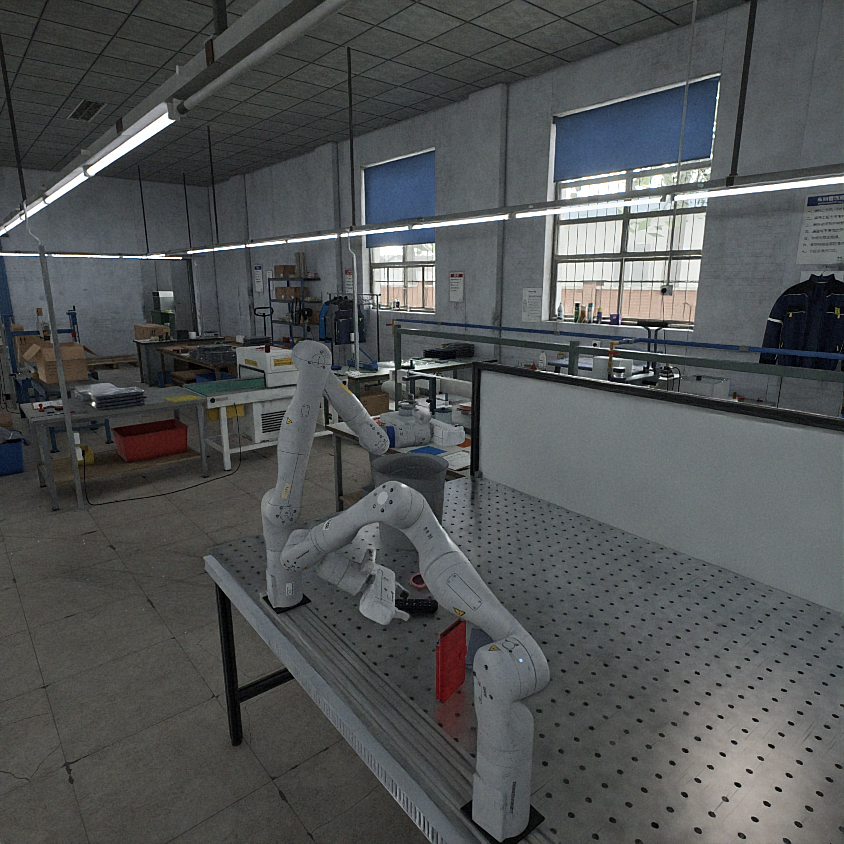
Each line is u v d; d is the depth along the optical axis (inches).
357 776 81.61
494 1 189.37
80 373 249.20
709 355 217.98
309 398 58.97
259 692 87.65
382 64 244.45
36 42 221.10
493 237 285.09
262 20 46.33
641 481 81.90
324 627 59.85
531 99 261.12
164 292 679.99
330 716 51.09
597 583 70.71
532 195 268.89
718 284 211.51
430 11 196.32
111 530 162.21
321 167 393.80
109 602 125.90
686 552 78.02
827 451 62.96
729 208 204.65
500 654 34.82
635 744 46.21
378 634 60.63
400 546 79.48
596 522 88.48
